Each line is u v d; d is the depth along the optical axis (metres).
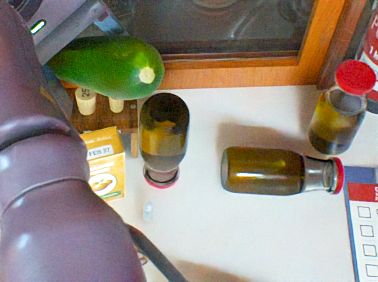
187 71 0.879
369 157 0.846
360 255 0.761
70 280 0.238
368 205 0.800
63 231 0.247
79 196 0.263
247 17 0.947
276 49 0.899
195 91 0.909
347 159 0.844
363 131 0.871
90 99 0.775
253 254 0.766
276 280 0.747
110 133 0.741
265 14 0.951
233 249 0.770
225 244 0.773
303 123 0.878
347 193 0.810
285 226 0.787
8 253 0.249
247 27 0.935
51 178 0.267
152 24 0.938
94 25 0.936
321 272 0.753
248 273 0.752
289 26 0.937
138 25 0.906
